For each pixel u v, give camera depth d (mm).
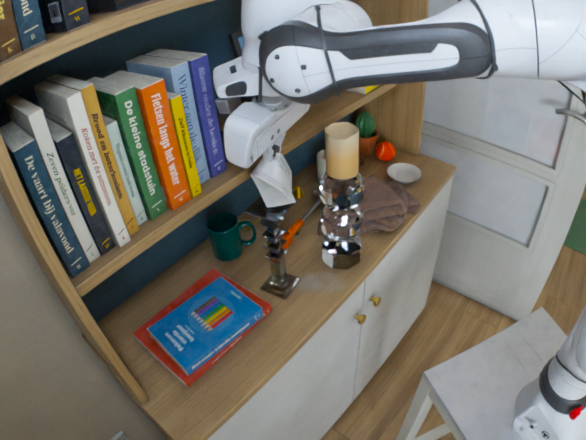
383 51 373
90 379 946
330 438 1390
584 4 289
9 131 466
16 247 679
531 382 702
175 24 765
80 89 456
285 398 904
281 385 855
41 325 779
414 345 1684
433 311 1816
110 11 478
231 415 721
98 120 496
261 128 598
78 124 464
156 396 739
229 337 805
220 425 703
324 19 422
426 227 1268
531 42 329
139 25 702
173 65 570
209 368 789
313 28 397
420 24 354
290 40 398
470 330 1704
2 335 695
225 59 912
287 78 422
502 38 337
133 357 814
